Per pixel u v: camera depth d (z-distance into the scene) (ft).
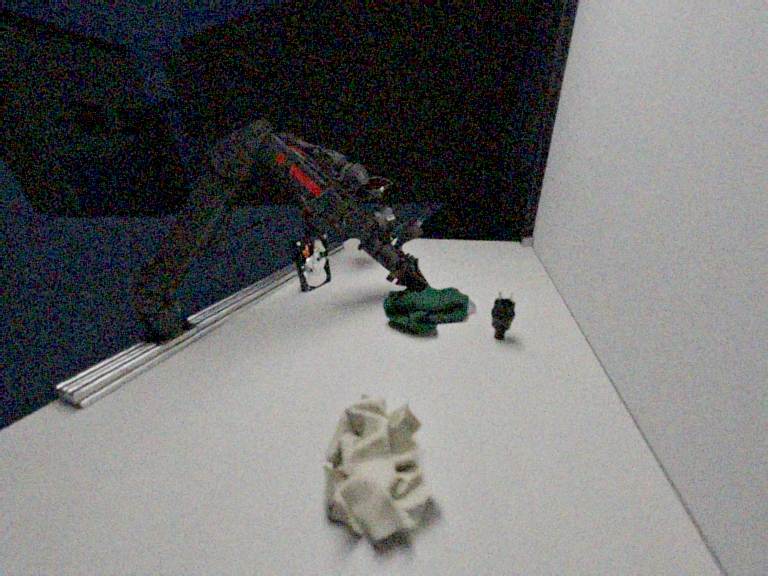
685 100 0.990
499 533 0.776
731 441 0.696
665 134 1.081
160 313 1.592
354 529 0.780
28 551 0.799
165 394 1.366
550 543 0.750
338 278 2.746
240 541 0.793
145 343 1.637
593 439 1.020
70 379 1.365
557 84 2.770
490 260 2.998
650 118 1.192
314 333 1.815
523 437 1.044
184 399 1.327
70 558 0.779
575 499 0.844
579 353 1.477
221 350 1.693
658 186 1.090
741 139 0.756
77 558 0.778
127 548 0.793
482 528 0.789
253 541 0.791
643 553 0.720
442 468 0.953
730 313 0.734
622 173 1.382
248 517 0.848
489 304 2.054
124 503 0.906
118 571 0.746
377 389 1.316
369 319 1.946
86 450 1.098
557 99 2.816
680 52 1.044
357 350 1.615
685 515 0.791
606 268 1.444
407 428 0.978
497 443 1.027
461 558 0.731
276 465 0.997
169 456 1.053
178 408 1.276
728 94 0.812
